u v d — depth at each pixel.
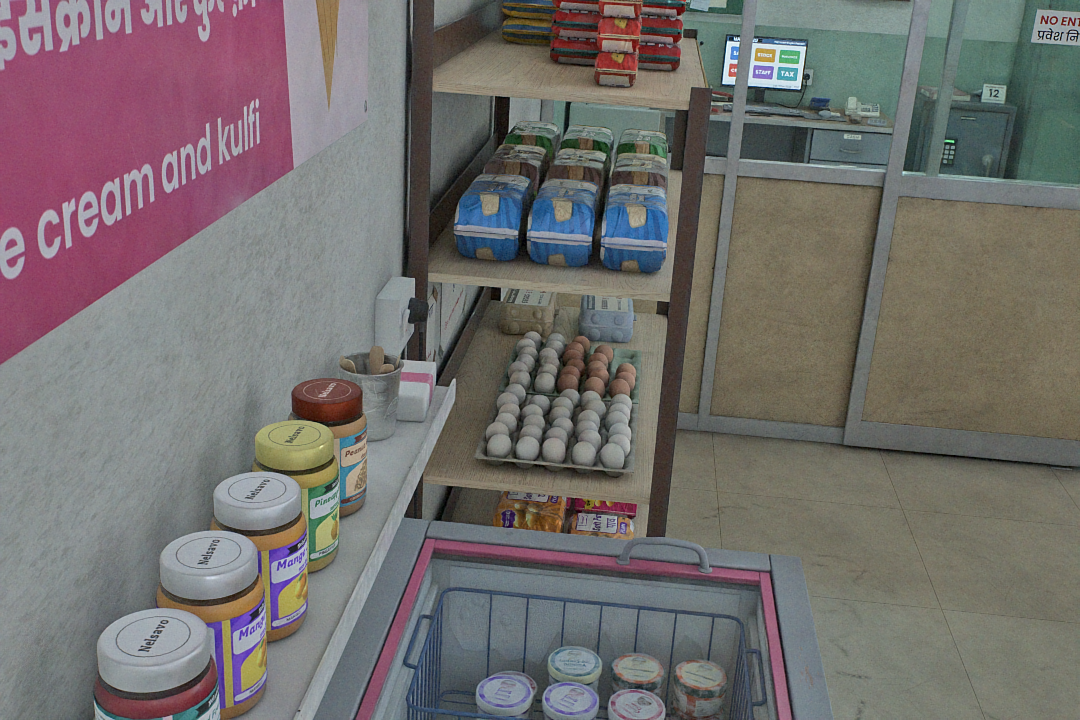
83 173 0.788
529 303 2.706
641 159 2.308
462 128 2.380
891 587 3.401
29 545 0.767
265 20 1.124
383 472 1.292
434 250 2.021
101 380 0.850
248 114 1.100
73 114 0.767
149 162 0.891
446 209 2.164
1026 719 2.861
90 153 0.795
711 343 4.242
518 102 3.330
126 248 0.864
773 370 4.269
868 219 4.047
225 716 0.884
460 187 2.305
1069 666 3.081
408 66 1.808
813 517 3.776
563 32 2.064
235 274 1.113
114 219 0.840
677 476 3.997
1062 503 3.974
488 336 2.700
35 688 0.792
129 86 0.845
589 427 2.128
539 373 2.390
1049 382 4.138
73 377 0.807
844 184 4.014
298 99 1.251
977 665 3.061
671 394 1.925
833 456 4.221
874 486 4.013
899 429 4.248
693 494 3.879
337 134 1.419
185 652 0.758
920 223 3.990
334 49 1.373
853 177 3.989
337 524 1.101
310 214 1.347
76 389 0.813
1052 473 4.194
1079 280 4.004
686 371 4.303
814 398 4.291
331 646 0.967
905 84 3.834
